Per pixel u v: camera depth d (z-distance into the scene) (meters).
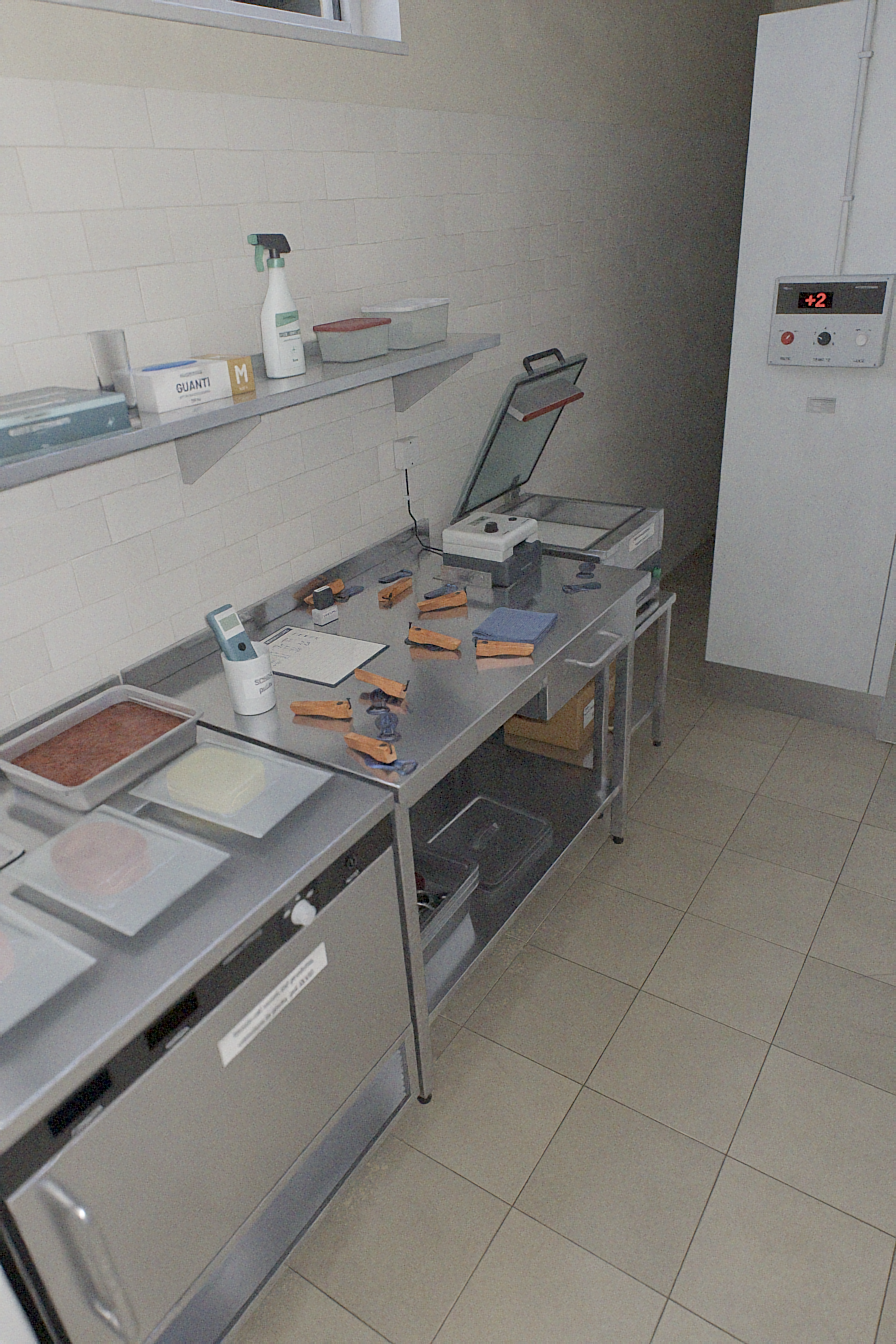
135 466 1.867
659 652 3.125
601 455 3.781
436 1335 1.619
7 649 1.714
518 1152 1.921
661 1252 1.721
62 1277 1.163
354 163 2.210
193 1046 1.281
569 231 3.159
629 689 2.561
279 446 2.201
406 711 1.820
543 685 2.075
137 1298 1.296
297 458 2.263
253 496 2.165
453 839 2.477
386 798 1.556
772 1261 1.694
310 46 2.017
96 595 1.854
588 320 3.422
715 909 2.535
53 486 1.722
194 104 1.802
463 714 1.795
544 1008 2.260
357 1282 1.706
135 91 1.691
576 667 2.186
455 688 1.895
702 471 4.927
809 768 3.121
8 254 1.559
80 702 1.848
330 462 2.370
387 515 2.626
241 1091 1.399
